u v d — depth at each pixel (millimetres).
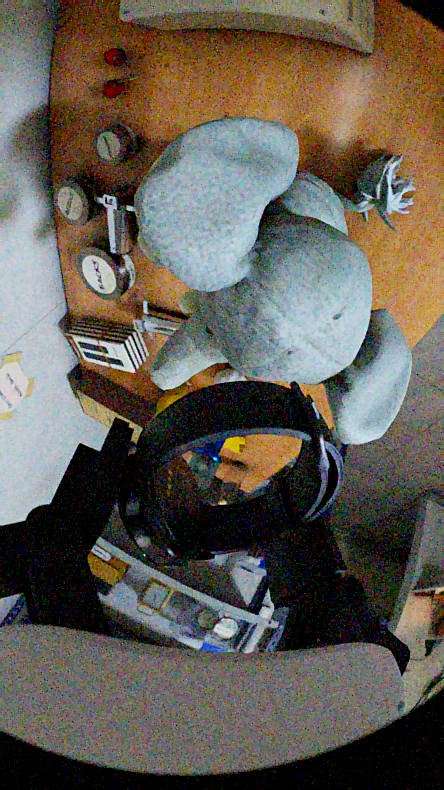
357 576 2280
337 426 149
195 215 99
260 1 80
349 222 232
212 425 72
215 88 197
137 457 84
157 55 186
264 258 118
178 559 79
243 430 69
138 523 77
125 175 306
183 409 83
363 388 146
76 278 480
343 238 123
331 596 67
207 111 218
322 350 129
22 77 206
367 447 1677
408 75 107
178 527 85
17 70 192
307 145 203
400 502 1882
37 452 703
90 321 547
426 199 177
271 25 112
